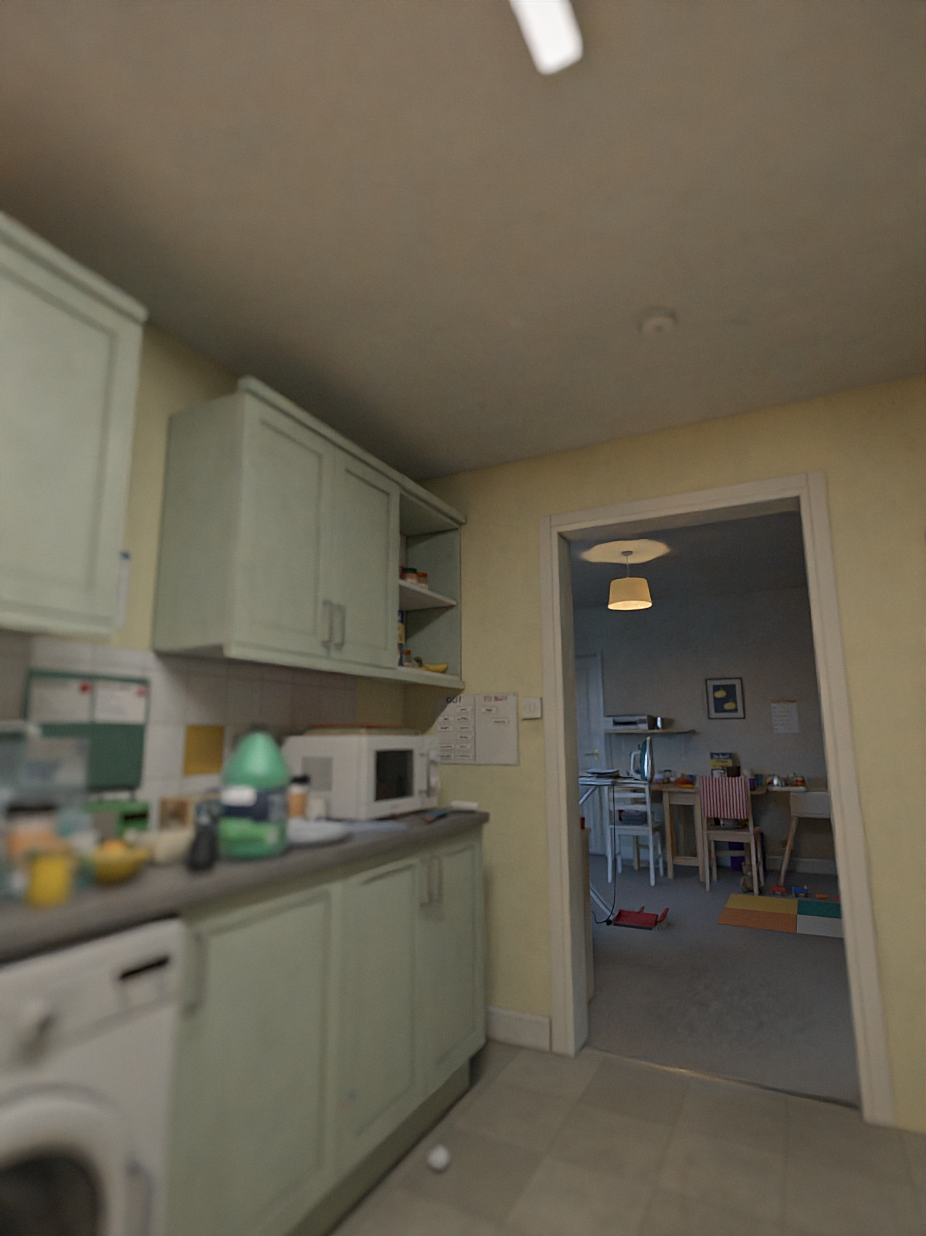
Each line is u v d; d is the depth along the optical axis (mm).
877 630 2218
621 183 1481
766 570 5534
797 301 1886
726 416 2560
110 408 1466
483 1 1114
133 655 1809
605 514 2709
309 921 1528
